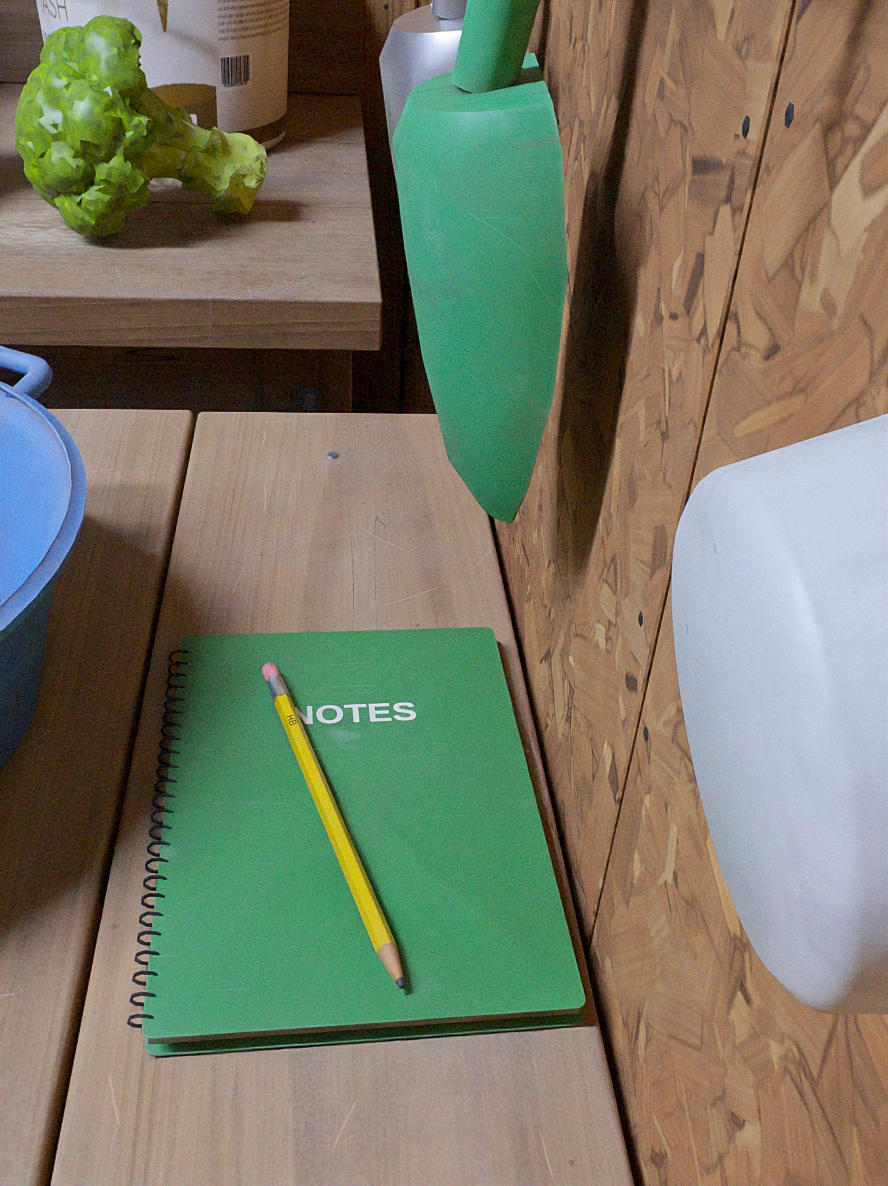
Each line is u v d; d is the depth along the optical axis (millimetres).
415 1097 365
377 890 417
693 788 307
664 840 334
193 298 743
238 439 711
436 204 349
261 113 993
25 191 900
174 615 563
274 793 454
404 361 1428
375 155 1277
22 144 766
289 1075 369
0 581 553
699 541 114
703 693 124
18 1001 385
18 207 868
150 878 416
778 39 246
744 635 102
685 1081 315
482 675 520
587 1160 351
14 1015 381
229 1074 368
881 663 88
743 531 99
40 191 789
